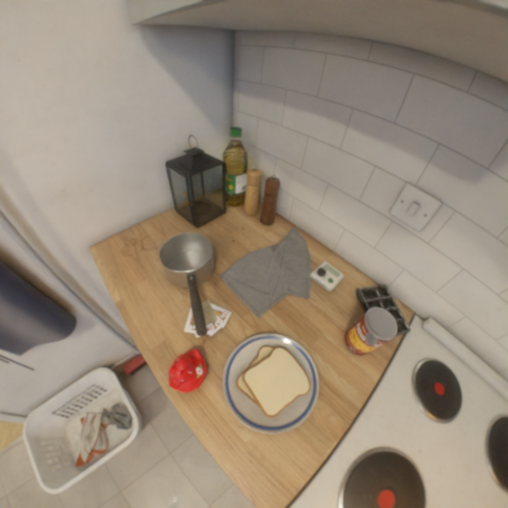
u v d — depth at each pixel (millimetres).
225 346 457
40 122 340
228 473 305
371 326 392
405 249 486
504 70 152
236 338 471
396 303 538
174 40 414
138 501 750
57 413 912
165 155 618
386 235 509
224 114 662
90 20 278
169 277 528
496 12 62
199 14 263
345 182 522
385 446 336
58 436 837
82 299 700
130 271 564
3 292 400
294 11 211
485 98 230
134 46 369
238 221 735
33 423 736
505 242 305
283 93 505
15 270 466
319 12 197
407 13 124
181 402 376
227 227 710
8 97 266
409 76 297
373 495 275
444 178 347
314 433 356
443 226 392
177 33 405
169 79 476
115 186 565
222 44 493
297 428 361
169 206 751
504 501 227
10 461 706
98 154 478
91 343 858
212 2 195
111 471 817
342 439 352
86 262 634
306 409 370
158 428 994
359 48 325
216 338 467
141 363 1136
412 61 278
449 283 433
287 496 285
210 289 549
